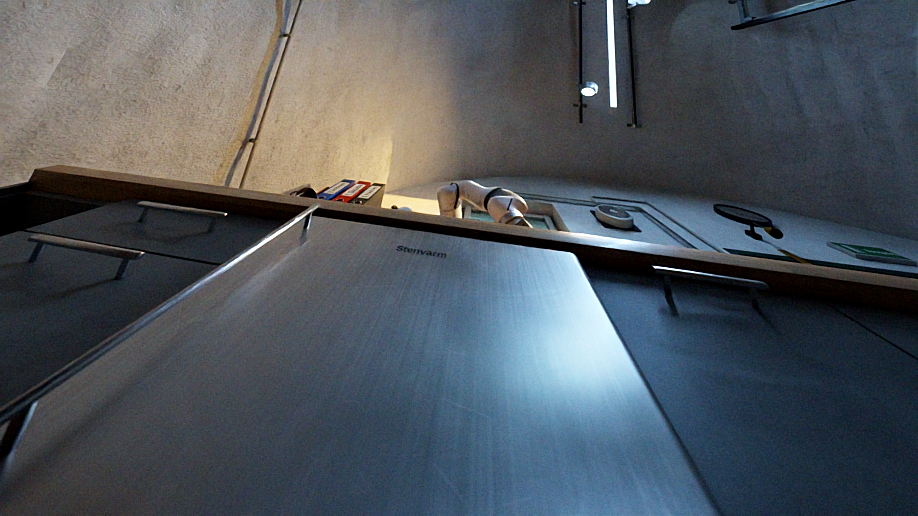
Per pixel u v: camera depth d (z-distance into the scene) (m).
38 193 0.602
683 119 2.377
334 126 1.534
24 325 0.285
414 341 0.269
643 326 0.342
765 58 2.244
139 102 0.857
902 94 1.769
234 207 0.558
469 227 0.506
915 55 1.777
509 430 0.203
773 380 0.285
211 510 0.156
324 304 0.306
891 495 0.203
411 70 2.010
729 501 0.194
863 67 1.912
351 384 0.227
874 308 0.406
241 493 0.163
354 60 1.678
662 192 2.180
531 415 0.214
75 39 0.729
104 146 0.788
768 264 0.454
